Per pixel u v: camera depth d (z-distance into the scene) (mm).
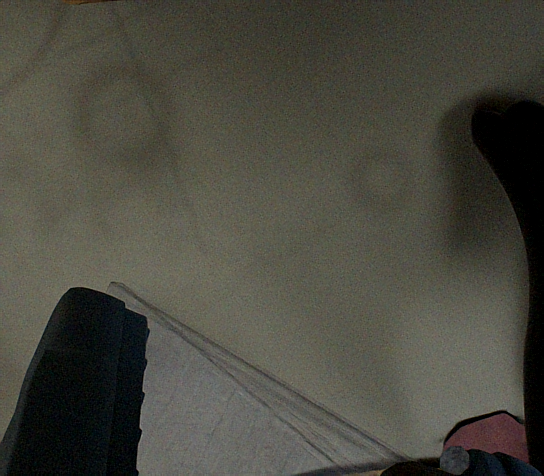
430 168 229
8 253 243
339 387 239
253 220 235
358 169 231
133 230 239
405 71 227
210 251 238
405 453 239
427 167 229
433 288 233
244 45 230
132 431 140
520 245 230
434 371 236
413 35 225
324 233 234
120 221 239
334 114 230
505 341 233
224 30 230
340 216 233
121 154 237
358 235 233
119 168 237
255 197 235
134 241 239
